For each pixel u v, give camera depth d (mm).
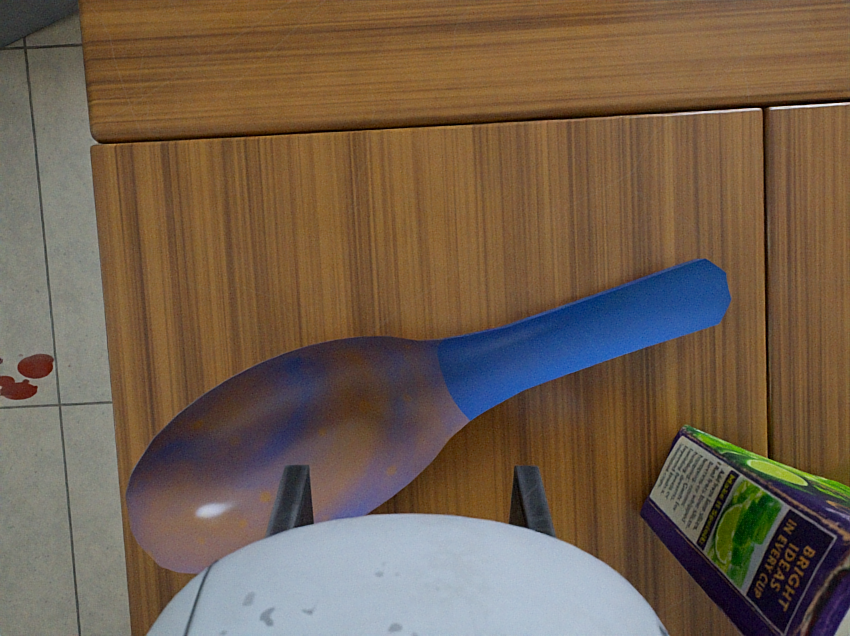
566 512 169
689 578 170
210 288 167
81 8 163
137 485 134
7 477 948
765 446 167
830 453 167
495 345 158
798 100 162
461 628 69
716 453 143
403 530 82
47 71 904
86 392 936
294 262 166
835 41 159
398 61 162
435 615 70
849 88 160
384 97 163
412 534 81
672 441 167
